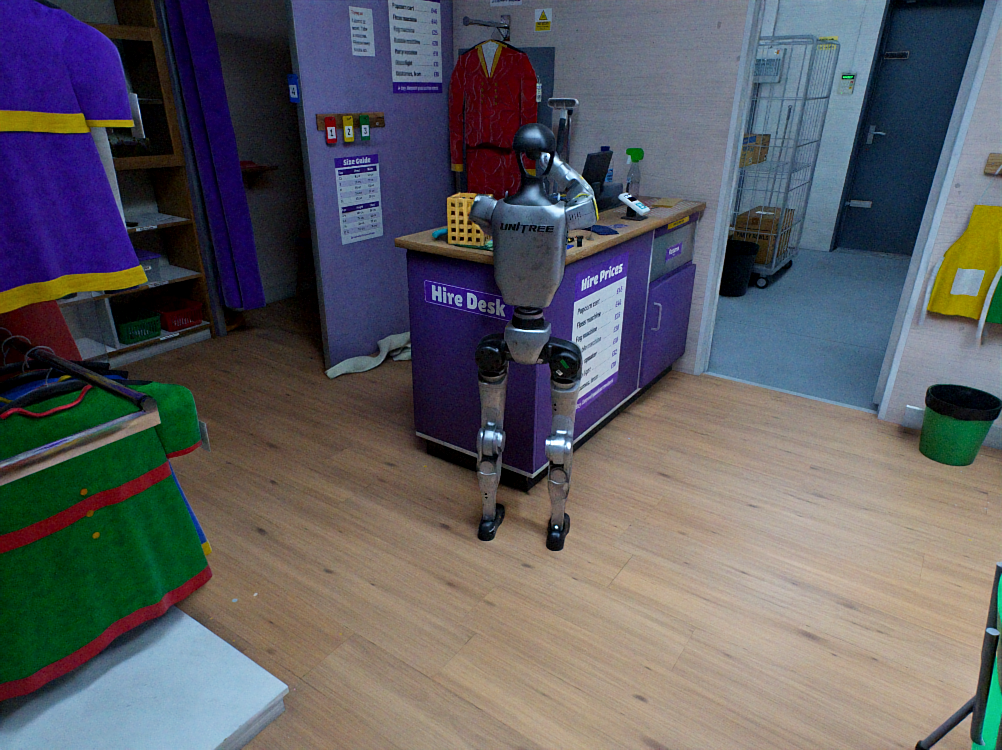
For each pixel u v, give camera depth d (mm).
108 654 1729
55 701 1603
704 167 3204
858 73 5701
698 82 3096
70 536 1490
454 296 2383
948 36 5470
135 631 1798
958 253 2725
